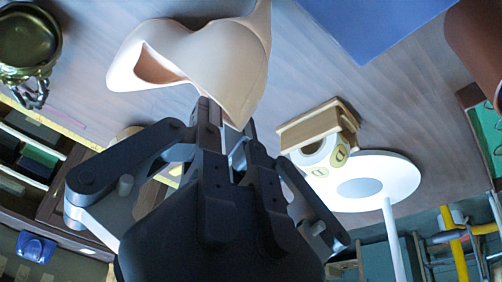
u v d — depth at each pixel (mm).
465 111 240
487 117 271
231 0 212
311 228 124
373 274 2836
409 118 297
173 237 79
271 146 368
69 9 227
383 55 237
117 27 241
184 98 310
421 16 162
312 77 267
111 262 1418
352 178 383
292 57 251
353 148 289
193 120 144
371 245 3036
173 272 71
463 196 428
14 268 1187
